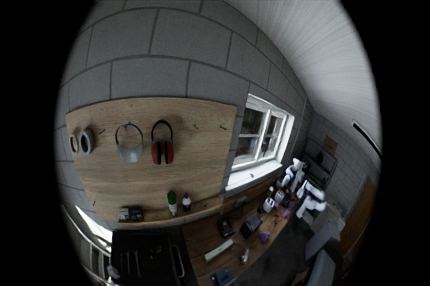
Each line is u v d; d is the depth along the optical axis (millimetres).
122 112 337
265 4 277
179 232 924
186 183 693
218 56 497
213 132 649
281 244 1496
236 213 1132
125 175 437
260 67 656
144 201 564
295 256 1183
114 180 397
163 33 318
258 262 1250
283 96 936
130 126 384
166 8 260
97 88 211
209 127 622
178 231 908
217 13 380
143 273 363
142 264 418
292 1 161
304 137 2147
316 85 772
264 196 1421
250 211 1178
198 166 690
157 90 418
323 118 1856
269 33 517
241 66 586
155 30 291
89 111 198
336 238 524
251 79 660
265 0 251
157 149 438
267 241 848
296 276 797
